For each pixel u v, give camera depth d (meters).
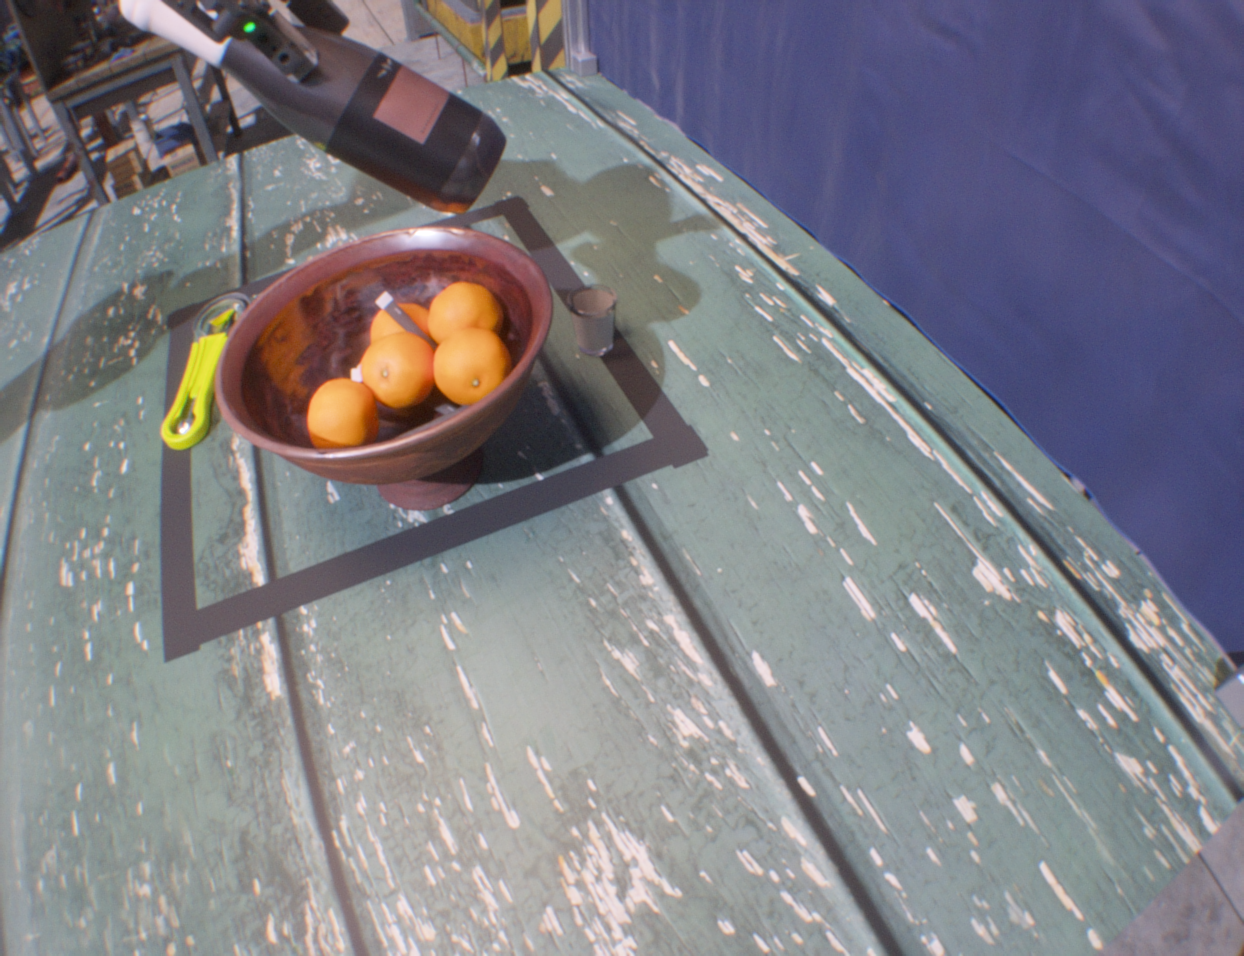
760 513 0.575
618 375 0.681
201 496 0.594
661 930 0.378
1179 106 0.367
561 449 0.622
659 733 0.460
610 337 0.687
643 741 0.457
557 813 0.426
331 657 0.495
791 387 0.669
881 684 0.478
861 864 0.399
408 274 0.579
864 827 0.414
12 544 0.556
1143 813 0.398
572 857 0.408
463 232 0.558
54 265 0.900
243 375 0.478
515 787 0.437
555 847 0.412
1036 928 0.360
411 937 0.372
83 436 0.649
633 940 0.374
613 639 0.506
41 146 3.908
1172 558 0.504
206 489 0.599
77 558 0.547
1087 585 0.521
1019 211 0.542
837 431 0.632
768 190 0.893
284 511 0.582
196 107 2.325
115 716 0.454
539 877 0.399
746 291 0.767
